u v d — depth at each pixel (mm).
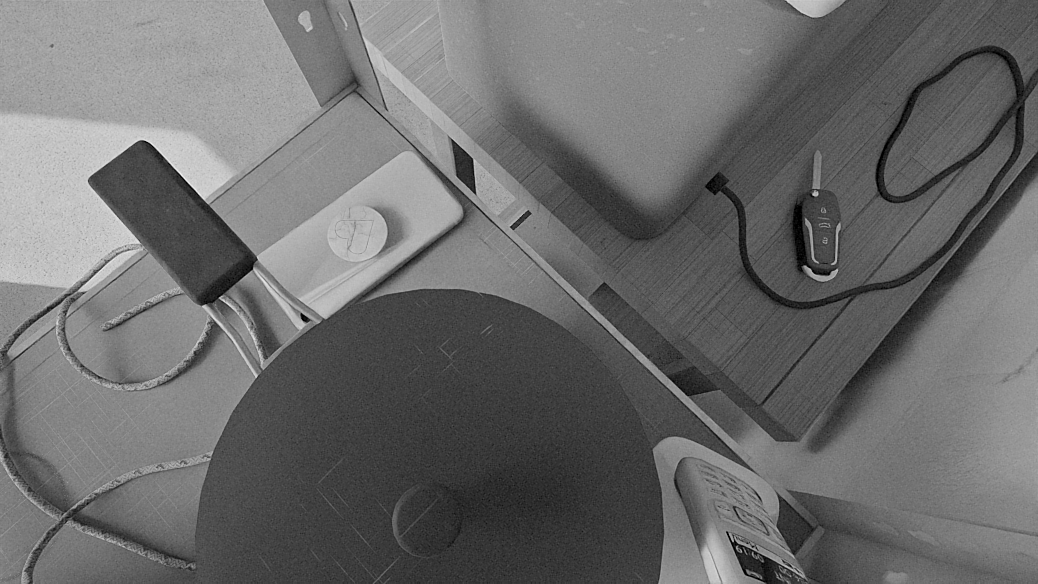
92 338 362
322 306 365
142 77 1421
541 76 420
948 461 346
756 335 500
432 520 218
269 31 1468
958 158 553
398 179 389
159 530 334
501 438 246
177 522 336
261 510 237
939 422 384
